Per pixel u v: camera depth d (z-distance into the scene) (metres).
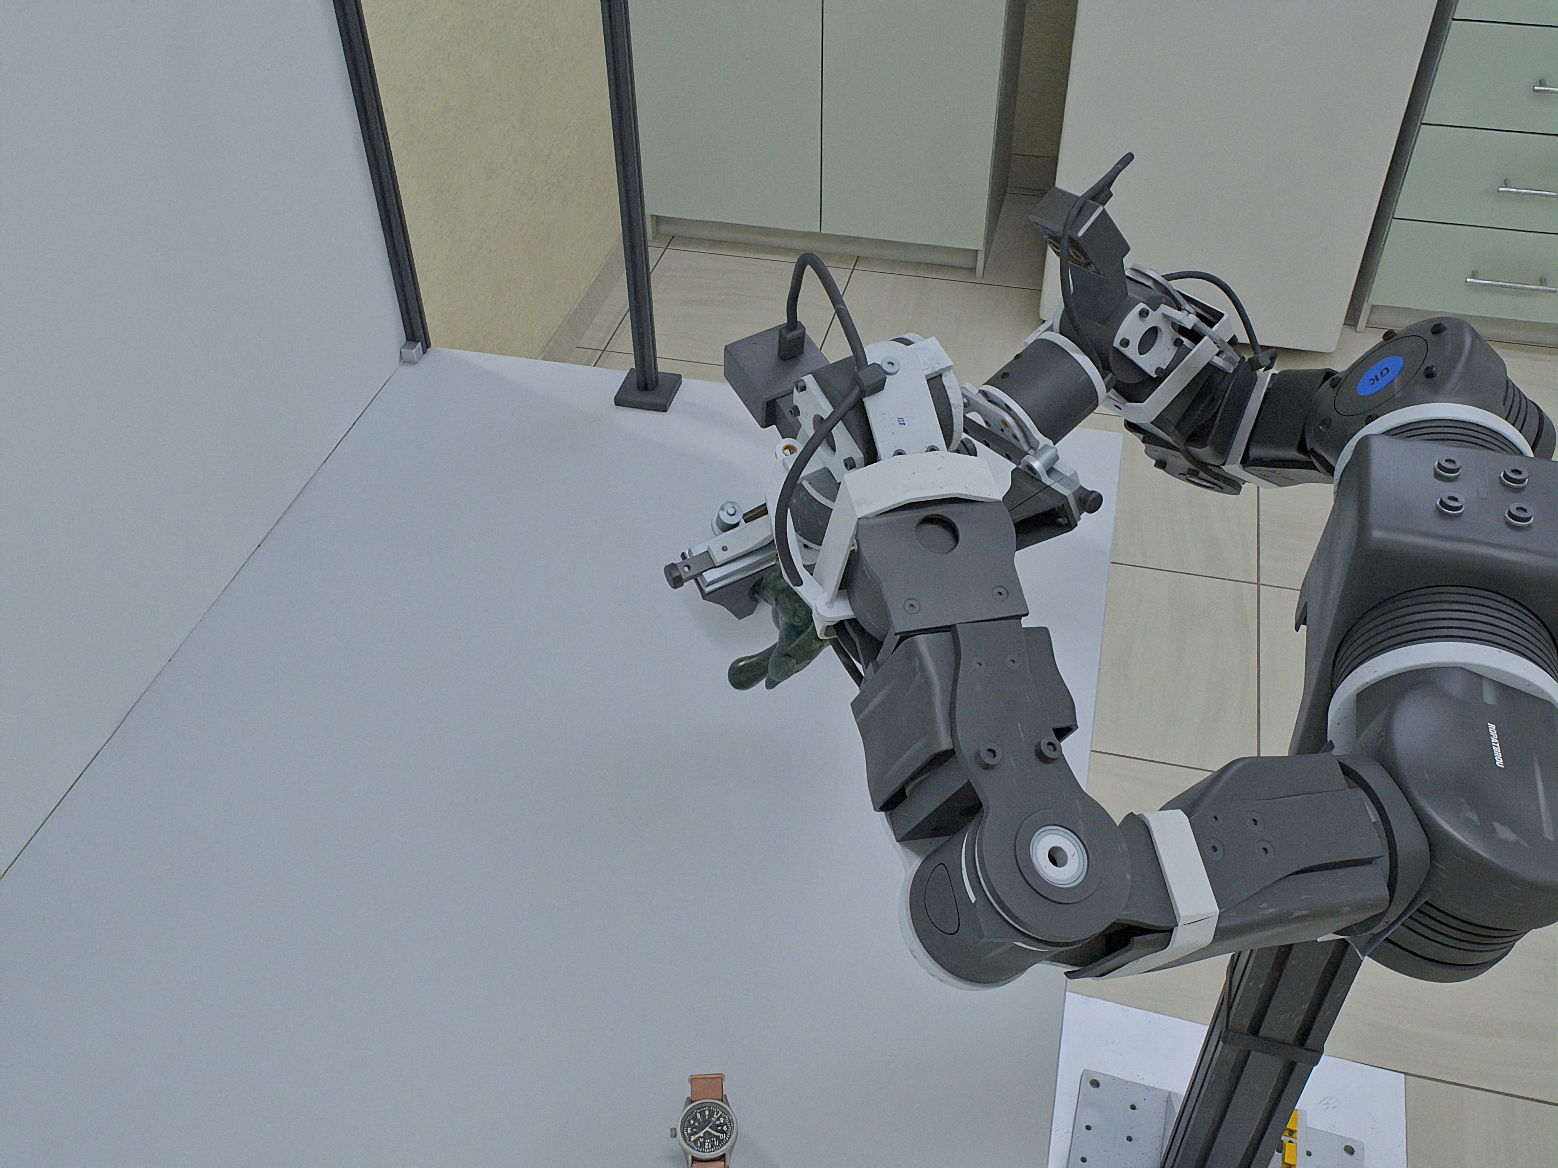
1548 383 2.910
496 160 2.549
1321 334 2.877
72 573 1.132
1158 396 0.898
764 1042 0.989
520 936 1.056
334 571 1.362
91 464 1.135
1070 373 0.837
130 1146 0.940
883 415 0.591
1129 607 2.436
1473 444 0.745
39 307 1.053
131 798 1.159
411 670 1.262
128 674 1.221
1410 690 0.616
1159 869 0.528
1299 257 2.783
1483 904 0.570
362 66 1.414
